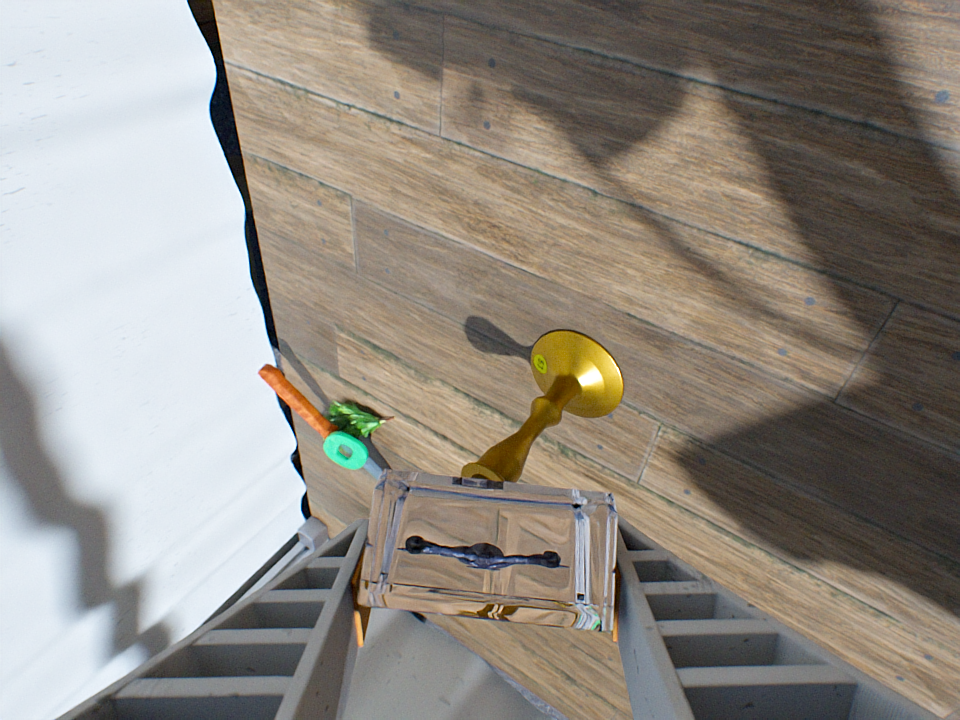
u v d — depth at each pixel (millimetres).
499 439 642
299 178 597
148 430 693
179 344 688
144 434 690
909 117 309
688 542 566
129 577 754
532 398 579
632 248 436
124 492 717
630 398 512
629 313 467
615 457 559
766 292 398
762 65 332
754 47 330
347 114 518
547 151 432
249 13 519
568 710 902
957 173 310
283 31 509
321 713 96
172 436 727
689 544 567
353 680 948
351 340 698
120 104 525
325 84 514
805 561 500
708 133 366
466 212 503
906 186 325
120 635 783
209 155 631
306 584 122
